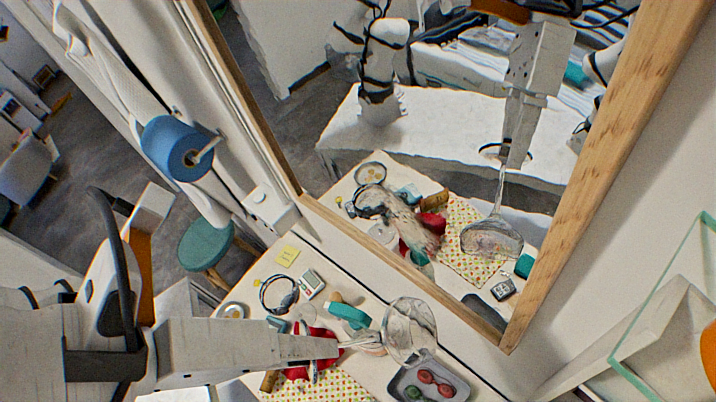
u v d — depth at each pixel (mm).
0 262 932
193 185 901
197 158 540
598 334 349
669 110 120
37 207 1995
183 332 198
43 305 475
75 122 2224
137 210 172
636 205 187
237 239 1480
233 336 234
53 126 2274
